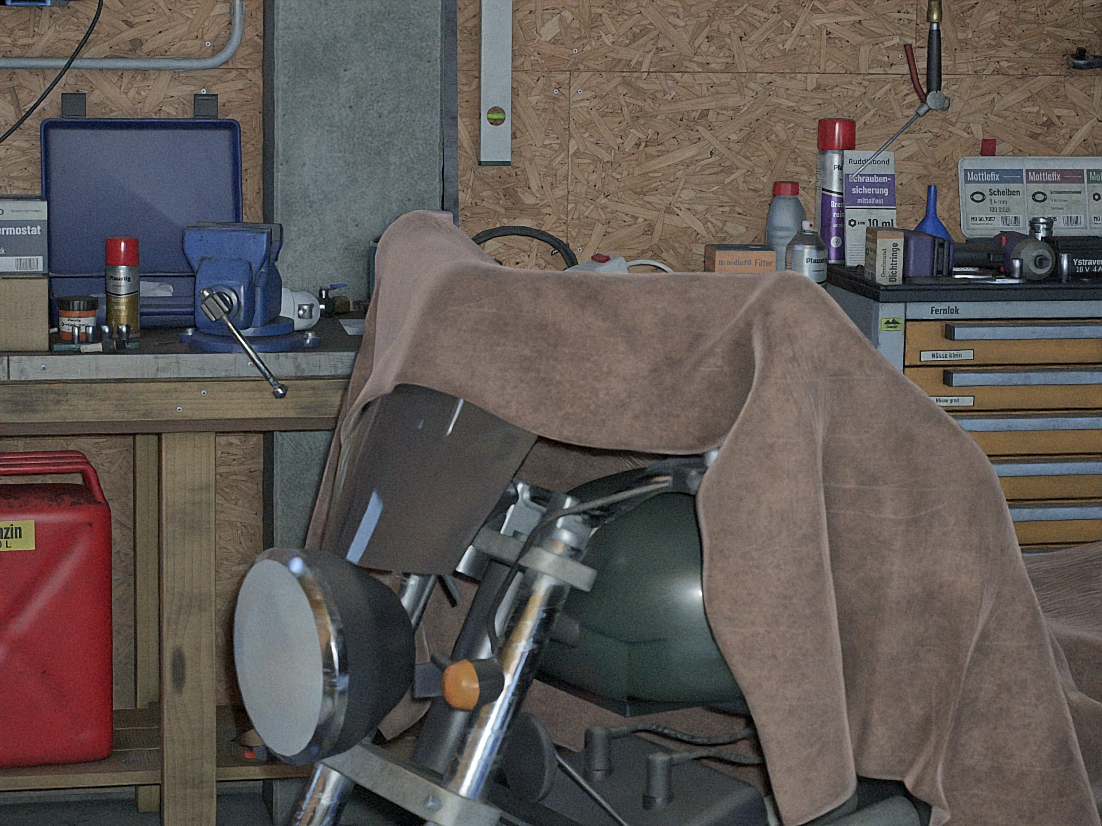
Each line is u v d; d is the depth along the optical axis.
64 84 4.650
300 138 4.568
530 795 2.462
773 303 2.220
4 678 4.274
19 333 4.104
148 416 4.111
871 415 2.225
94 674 4.317
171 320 4.378
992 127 5.009
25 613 4.270
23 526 4.244
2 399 4.062
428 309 2.407
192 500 4.186
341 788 2.533
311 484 4.667
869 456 2.227
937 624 2.263
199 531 4.196
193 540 4.197
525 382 2.348
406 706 2.821
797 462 2.192
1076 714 2.627
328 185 4.590
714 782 2.569
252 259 4.028
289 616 2.440
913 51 4.954
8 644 4.271
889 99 4.959
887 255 4.420
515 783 2.474
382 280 2.665
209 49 4.691
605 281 2.337
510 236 4.854
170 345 4.194
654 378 2.296
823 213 4.721
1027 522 4.494
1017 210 4.856
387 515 2.795
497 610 2.476
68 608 4.285
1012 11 4.981
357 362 2.775
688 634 2.449
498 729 2.374
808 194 4.956
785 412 2.194
